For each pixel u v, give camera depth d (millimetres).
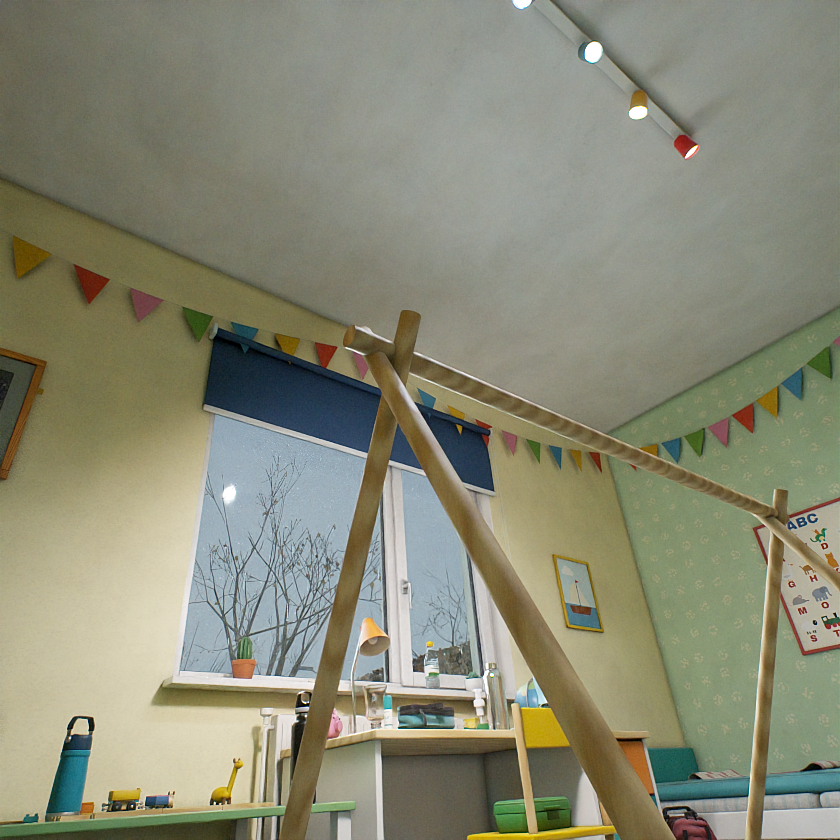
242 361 2893
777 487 3628
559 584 3573
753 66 2381
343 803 1541
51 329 2392
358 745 1721
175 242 2921
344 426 3098
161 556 2239
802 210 3005
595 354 3888
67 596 1991
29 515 2034
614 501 4440
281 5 2094
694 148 2540
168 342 2702
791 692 3262
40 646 1881
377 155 2600
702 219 3012
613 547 4142
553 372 4025
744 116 2558
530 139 2584
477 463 3628
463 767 2409
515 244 3070
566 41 2256
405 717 1835
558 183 2779
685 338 3809
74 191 2652
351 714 2405
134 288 2726
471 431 3753
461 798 2339
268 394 2891
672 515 4116
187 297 2888
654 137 2614
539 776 2249
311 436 2922
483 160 2654
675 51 2313
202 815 1341
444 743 1935
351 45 2219
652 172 2762
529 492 3844
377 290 3280
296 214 2830
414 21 2165
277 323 3176
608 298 3452
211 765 2016
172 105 2362
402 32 2193
